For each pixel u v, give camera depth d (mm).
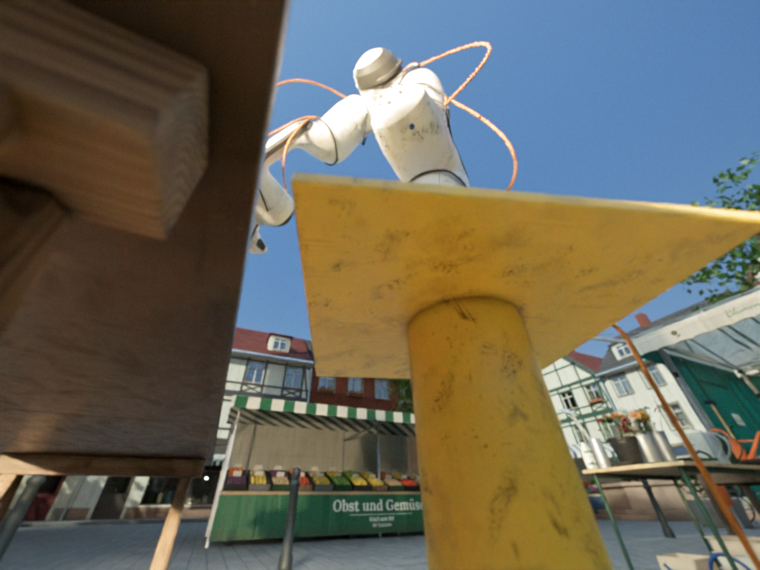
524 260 239
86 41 119
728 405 4194
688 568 1782
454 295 279
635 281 264
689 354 4310
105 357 433
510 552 175
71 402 616
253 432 8129
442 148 474
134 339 388
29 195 117
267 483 5763
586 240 222
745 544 239
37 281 286
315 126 711
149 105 114
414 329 303
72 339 386
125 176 120
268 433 8267
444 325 273
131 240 244
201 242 247
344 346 366
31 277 121
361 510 5998
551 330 338
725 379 4702
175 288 298
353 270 247
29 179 121
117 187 124
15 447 1059
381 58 644
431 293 276
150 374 491
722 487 7083
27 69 99
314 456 8433
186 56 145
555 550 173
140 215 136
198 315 341
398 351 380
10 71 96
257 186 208
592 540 184
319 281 259
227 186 204
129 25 135
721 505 254
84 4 129
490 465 202
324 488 5971
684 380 3845
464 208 196
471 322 265
